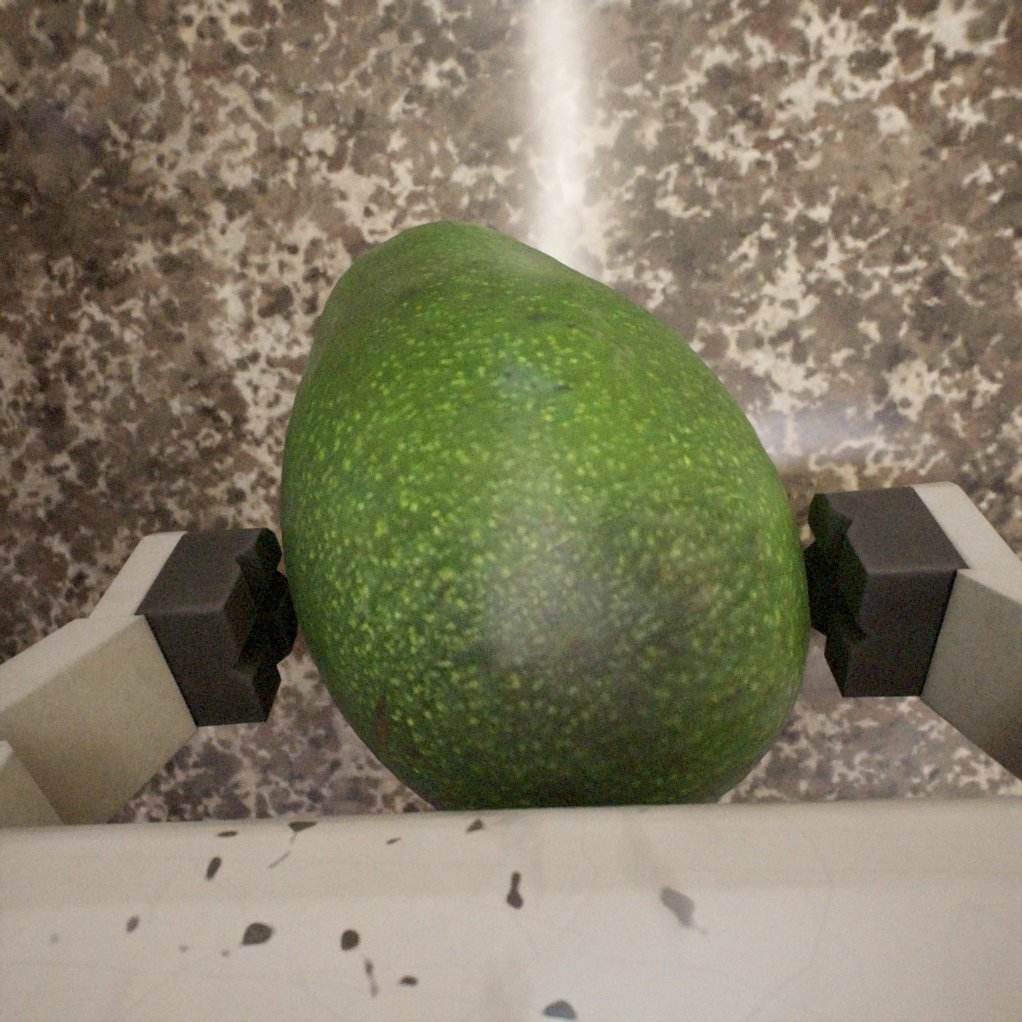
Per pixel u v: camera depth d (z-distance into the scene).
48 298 0.154
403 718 0.078
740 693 0.076
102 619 0.083
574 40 0.139
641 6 0.137
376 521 0.079
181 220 0.149
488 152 0.143
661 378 0.085
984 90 0.134
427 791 0.084
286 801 0.165
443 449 0.078
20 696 0.073
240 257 0.149
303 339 0.151
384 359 0.088
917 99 0.135
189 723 0.091
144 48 0.146
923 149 0.136
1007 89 0.134
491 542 0.074
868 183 0.138
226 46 0.144
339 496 0.083
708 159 0.140
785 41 0.136
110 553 0.160
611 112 0.140
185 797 0.167
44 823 0.071
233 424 0.154
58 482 0.159
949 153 0.136
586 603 0.073
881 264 0.140
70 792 0.080
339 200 0.146
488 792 0.077
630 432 0.078
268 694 0.093
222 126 0.146
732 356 0.144
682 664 0.074
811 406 0.144
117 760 0.084
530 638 0.073
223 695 0.090
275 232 0.148
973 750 0.150
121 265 0.152
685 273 0.143
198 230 0.149
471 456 0.077
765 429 0.145
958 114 0.135
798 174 0.139
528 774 0.075
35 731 0.075
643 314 0.096
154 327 0.153
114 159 0.149
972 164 0.136
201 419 0.155
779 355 0.143
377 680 0.079
